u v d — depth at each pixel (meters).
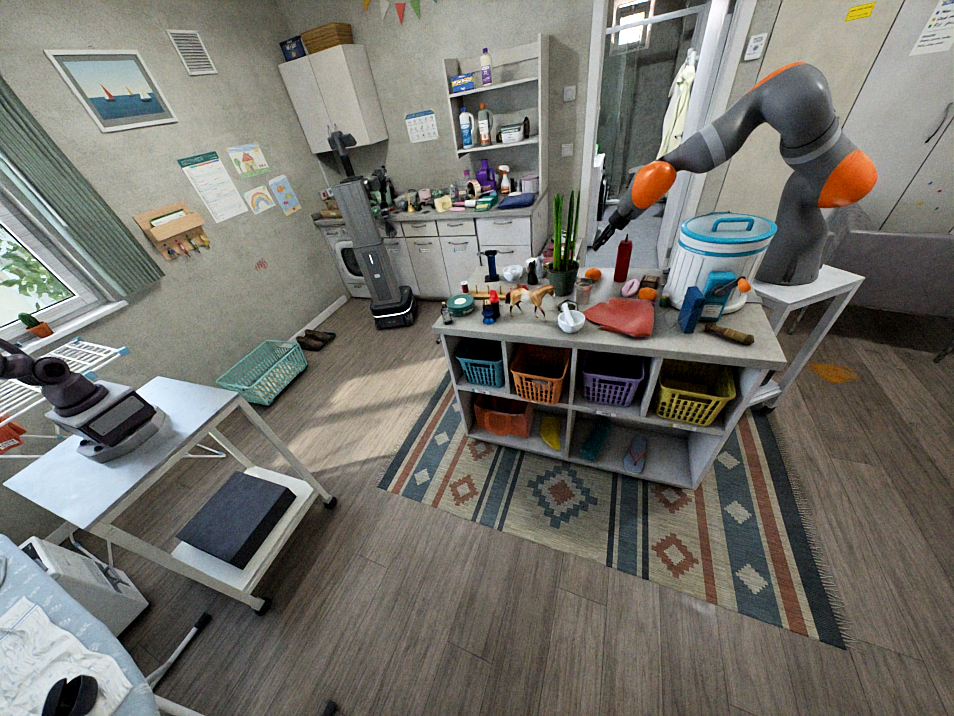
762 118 1.026
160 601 1.617
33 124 1.668
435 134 2.932
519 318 1.364
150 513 2.025
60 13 1.718
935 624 1.133
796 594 1.247
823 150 1.036
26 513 1.838
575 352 1.253
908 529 1.346
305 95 2.824
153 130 2.112
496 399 1.884
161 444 1.109
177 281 2.336
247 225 2.726
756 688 1.090
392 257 3.244
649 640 1.221
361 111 2.749
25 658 0.694
